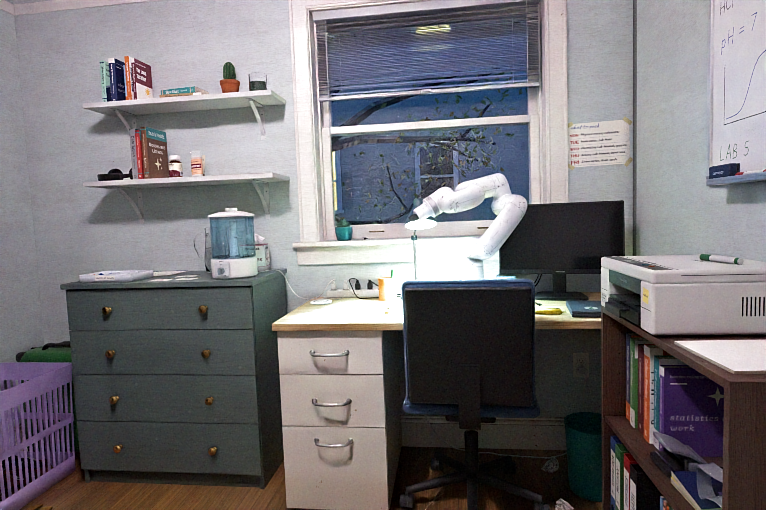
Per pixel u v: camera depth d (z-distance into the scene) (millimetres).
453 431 2358
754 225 1326
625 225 2196
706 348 1052
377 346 1769
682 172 1719
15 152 2480
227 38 2361
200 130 2415
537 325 1670
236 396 2019
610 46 2144
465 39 2248
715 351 1028
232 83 2241
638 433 1465
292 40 2303
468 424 1633
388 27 2410
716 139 1485
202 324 2013
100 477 2169
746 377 887
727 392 878
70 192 2532
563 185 2203
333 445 1774
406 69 2299
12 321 2436
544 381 2298
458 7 2229
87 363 2096
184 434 2064
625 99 2153
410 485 1893
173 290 2017
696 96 1610
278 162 2378
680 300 1162
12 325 2436
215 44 2371
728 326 1153
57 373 2164
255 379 2003
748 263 1241
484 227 2347
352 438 1809
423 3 2240
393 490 2014
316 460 1834
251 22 2340
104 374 2095
